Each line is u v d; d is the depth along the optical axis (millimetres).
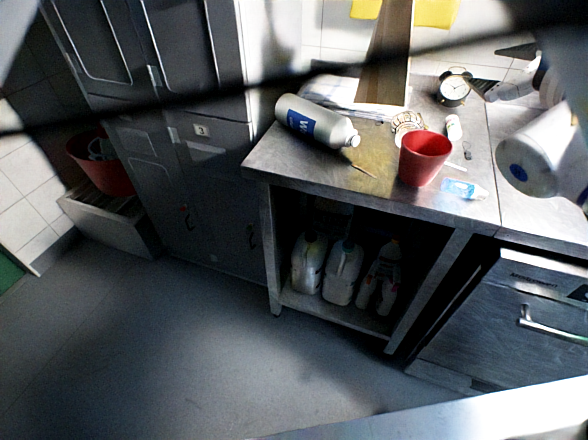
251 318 1434
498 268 669
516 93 535
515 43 61
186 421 1155
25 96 1341
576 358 786
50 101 1442
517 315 752
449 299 897
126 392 1224
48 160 1500
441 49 65
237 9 664
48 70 1401
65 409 1185
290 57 1017
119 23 779
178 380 1253
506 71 934
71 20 824
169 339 1370
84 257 1687
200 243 1436
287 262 1652
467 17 878
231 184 1062
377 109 905
